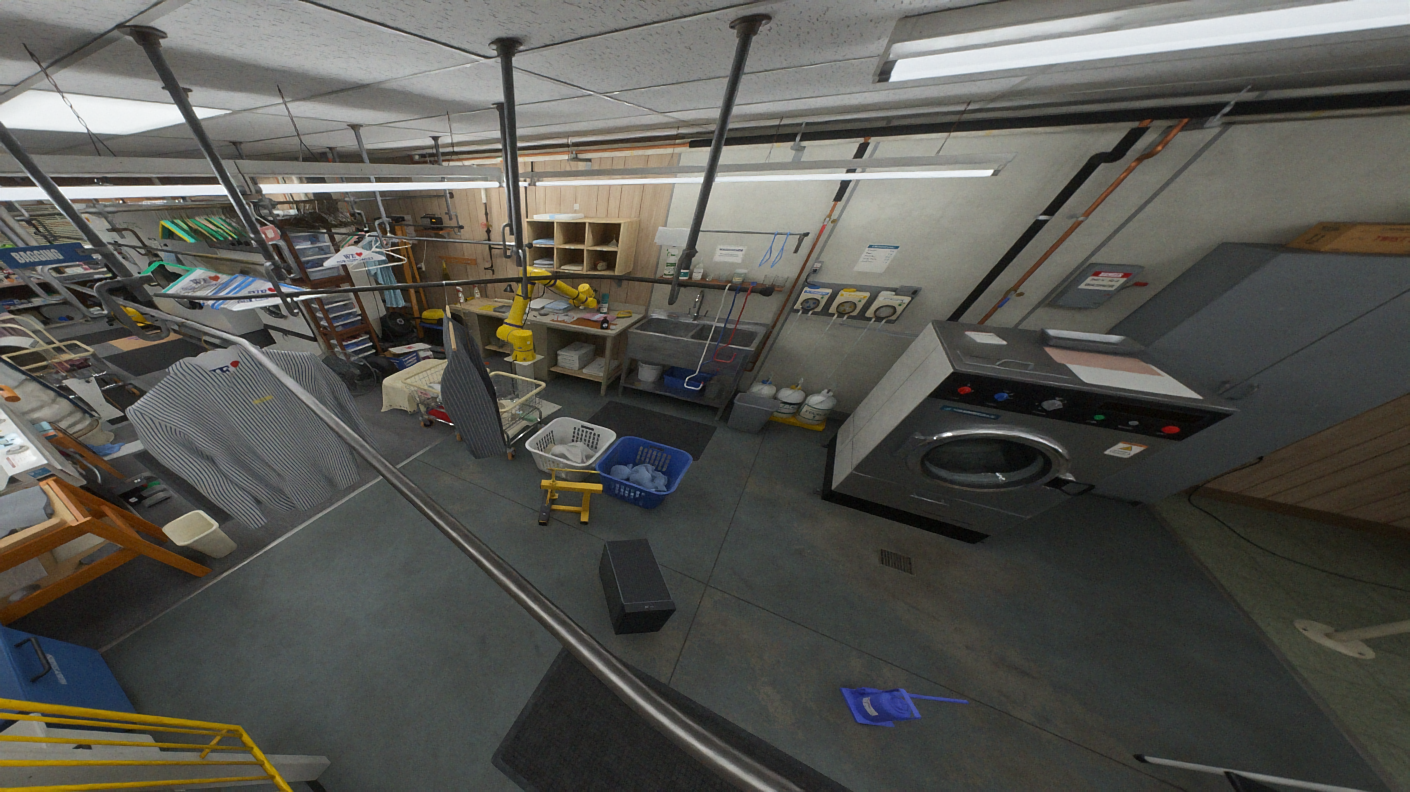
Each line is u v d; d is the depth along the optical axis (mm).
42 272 1035
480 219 3782
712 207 2725
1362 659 1606
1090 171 1777
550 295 3939
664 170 2219
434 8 658
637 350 3226
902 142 2079
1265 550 2071
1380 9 534
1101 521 2268
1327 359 1643
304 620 1842
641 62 976
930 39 735
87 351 3747
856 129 1957
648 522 2330
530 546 2193
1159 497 2244
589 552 2149
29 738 509
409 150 3129
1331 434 2001
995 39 743
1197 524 2235
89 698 1340
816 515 2352
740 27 735
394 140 2465
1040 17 663
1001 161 1593
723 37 817
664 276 3125
